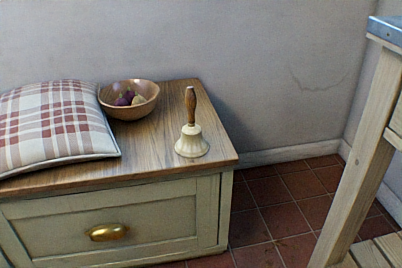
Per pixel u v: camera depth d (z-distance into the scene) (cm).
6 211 69.9
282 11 100.0
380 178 54.9
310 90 120.7
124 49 98.3
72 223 77.2
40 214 72.3
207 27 99.0
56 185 65.3
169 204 79.3
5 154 63.3
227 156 70.8
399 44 38.9
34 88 78.5
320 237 71.7
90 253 84.3
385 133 47.3
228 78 111.2
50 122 69.3
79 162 70.7
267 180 129.3
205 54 104.4
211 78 110.0
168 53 101.8
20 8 84.4
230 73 110.2
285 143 134.5
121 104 81.0
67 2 86.4
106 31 93.8
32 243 79.1
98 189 70.9
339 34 108.4
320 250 72.2
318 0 99.6
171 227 84.7
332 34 107.9
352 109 129.2
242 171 134.5
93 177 66.4
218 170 74.3
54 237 79.1
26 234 76.7
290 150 135.2
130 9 91.3
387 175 112.1
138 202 75.7
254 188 125.8
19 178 66.6
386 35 41.0
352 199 57.7
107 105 77.7
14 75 95.6
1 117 69.9
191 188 76.1
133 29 95.1
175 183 74.2
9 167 63.1
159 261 91.8
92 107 76.4
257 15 99.4
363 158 53.1
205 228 86.2
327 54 112.5
